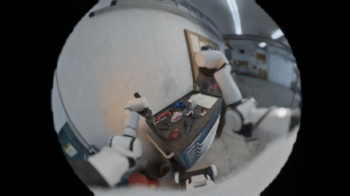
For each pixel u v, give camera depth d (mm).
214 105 658
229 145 946
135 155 174
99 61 285
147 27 446
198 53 238
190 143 389
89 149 208
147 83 647
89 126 281
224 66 232
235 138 1009
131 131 255
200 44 987
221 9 565
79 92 194
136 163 165
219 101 695
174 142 413
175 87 902
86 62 189
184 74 959
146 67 598
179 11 460
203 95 874
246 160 519
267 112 78
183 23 697
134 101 372
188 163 539
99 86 342
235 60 4868
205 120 524
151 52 583
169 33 630
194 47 900
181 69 901
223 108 958
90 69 242
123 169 98
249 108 153
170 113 667
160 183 596
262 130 77
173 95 909
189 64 984
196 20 706
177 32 693
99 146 337
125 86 510
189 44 827
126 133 237
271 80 2390
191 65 1000
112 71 397
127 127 257
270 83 2253
